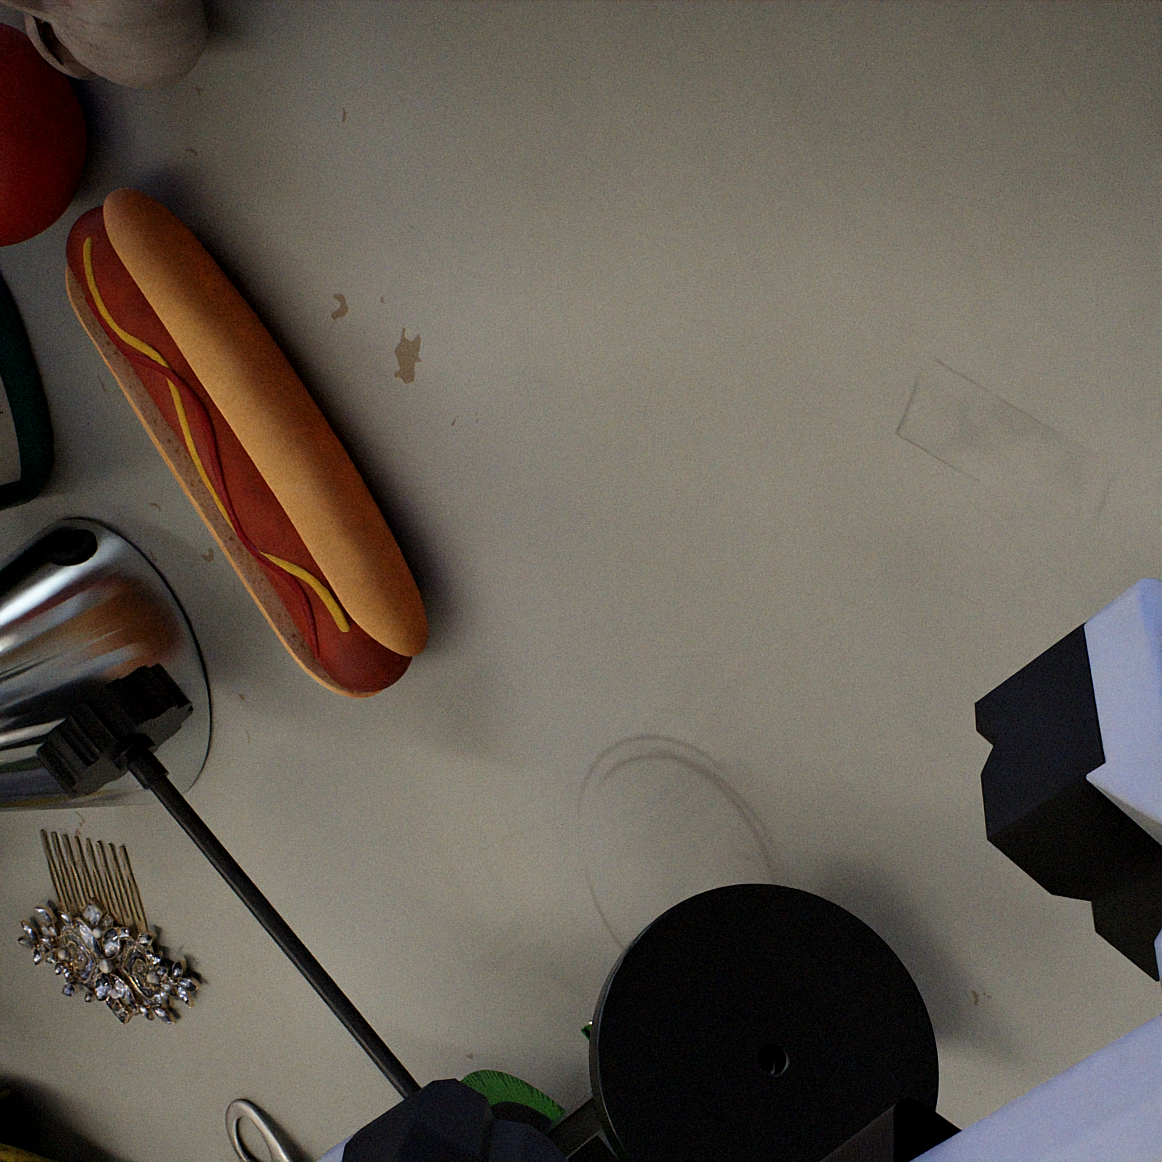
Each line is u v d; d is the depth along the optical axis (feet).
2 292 2.124
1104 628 0.471
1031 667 0.483
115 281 1.876
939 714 1.613
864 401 1.557
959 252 1.467
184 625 2.138
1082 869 0.462
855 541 1.605
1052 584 1.513
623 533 1.746
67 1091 2.622
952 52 1.419
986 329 1.475
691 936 1.594
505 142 1.680
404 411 1.853
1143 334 1.405
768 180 1.542
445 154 1.723
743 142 1.544
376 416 1.877
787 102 1.510
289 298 1.893
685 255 1.611
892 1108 0.378
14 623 2.078
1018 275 1.446
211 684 2.158
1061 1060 1.655
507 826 1.957
